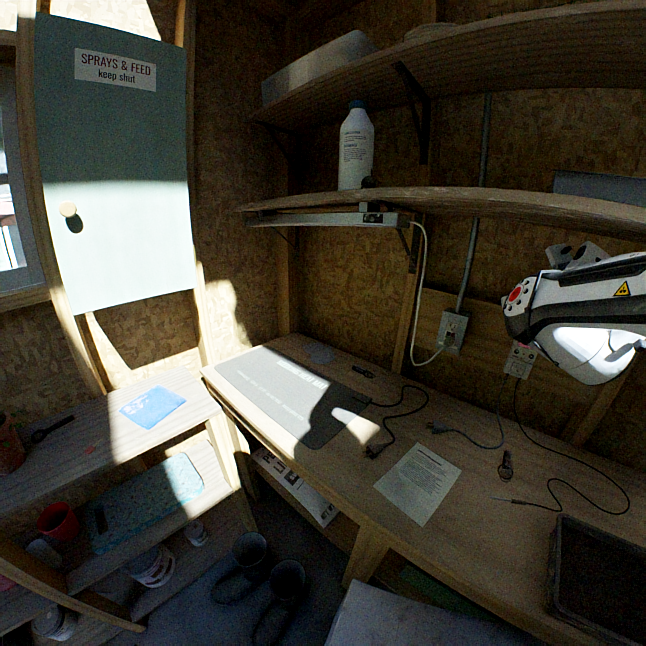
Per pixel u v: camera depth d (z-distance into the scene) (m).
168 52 0.310
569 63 0.233
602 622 0.142
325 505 0.870
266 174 0.881
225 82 0.621
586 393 0.461
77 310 0.365
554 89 0.350
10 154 0.304
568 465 0.431
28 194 0.334
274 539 0.980
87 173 0.308
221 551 0.806
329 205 0.599
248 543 0.754
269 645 0.551
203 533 0.810
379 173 0.746
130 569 0.557
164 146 0.390
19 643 0.273
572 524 0.277
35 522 0.495
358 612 0.344
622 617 0.136
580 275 0.173
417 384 0.781
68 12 0.250
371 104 0.551
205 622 0.617
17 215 0.361
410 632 0.302
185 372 0.733
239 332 1.028
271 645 0.554
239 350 1.055
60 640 0.356
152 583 0.607
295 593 0.719
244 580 0.733
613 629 0.129
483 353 0.639
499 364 0.614
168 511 0.613
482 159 0.476
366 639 0.297
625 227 0.227
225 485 0.744
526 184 0.482
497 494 0.401
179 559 0.744
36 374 0.484
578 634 0.156
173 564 0.707
